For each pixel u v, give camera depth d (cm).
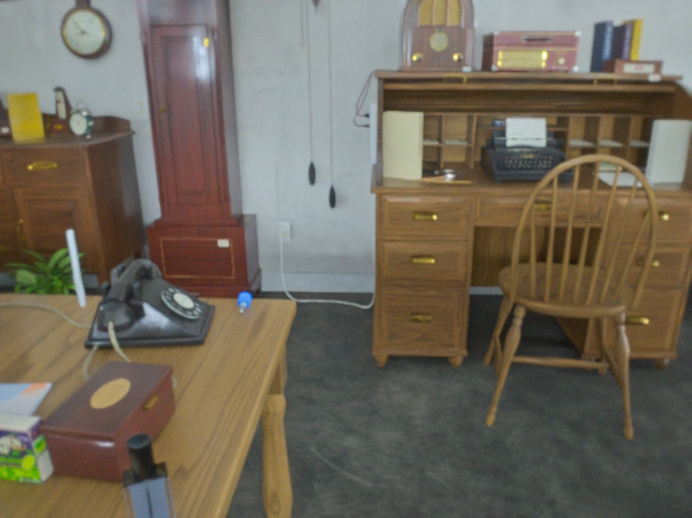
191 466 62.7
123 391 64.1
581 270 170.3
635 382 215.3
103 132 263.7
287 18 261.9
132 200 275.5
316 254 301.1
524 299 180.3
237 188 282.8
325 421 195.3
